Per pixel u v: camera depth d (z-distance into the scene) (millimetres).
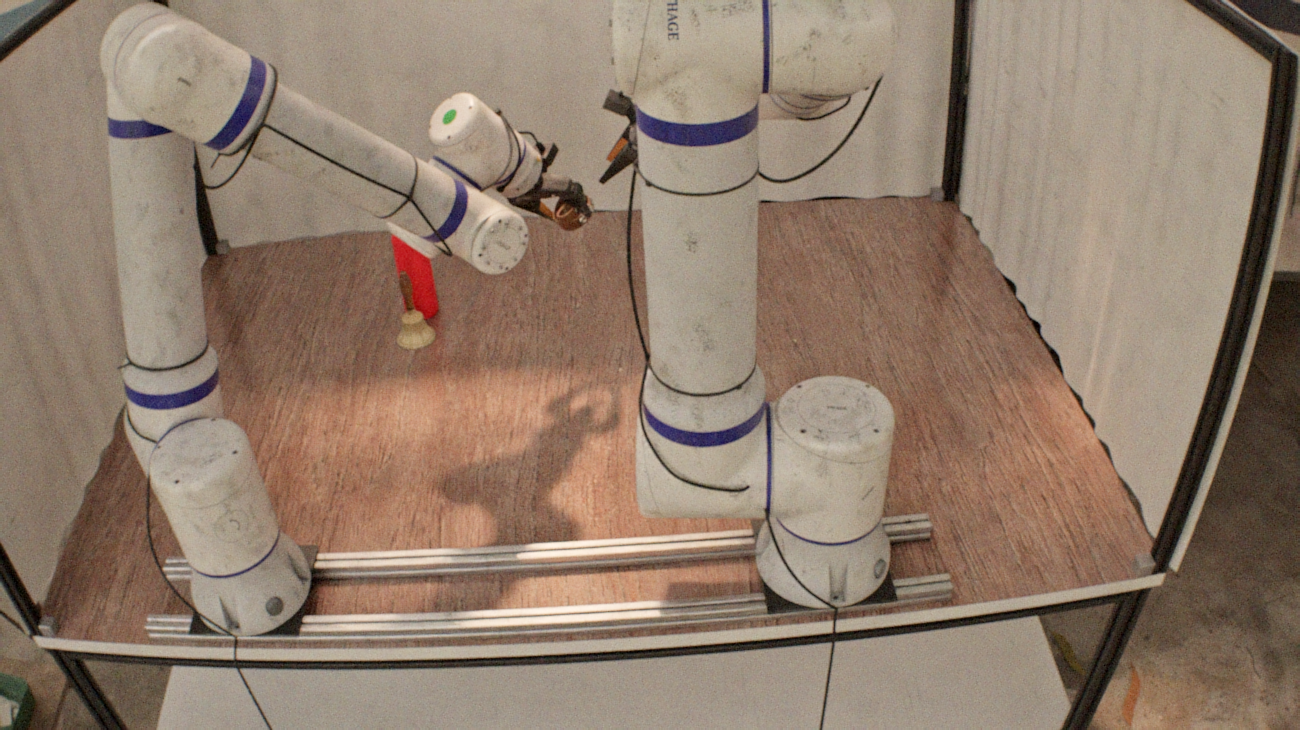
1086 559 1524
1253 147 1142
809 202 2508
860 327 2067
